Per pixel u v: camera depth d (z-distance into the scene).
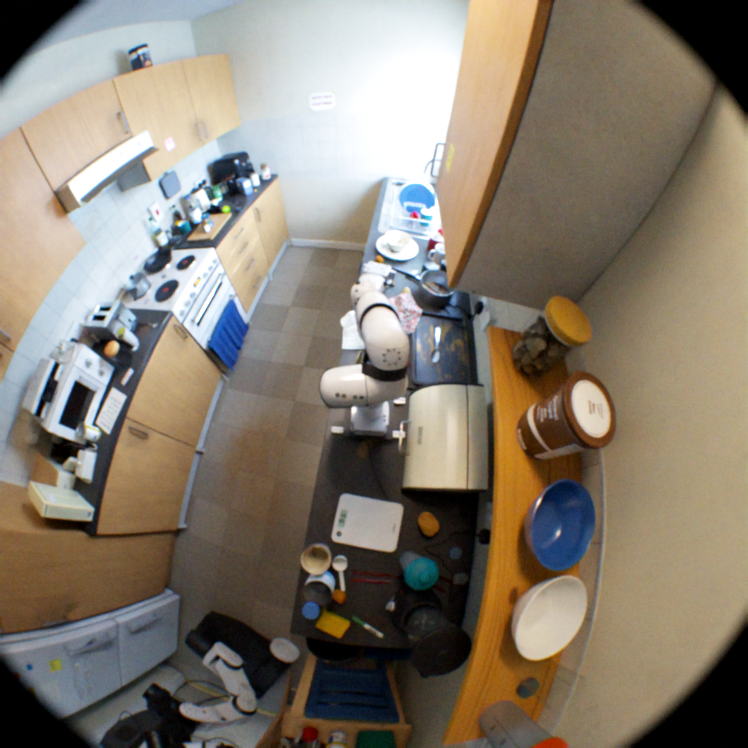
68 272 0.790
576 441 0.281
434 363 1.060
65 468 0.682
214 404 1.863
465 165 0.418
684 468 0.159
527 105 0.183
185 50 0.698
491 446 0.821
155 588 0.988
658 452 0.215
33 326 0.628
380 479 0.851
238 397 1.921
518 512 0.356
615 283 0.338
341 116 1.464
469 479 0.687
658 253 0.222
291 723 0.426
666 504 0.172
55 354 0.745
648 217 0.226
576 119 0.169
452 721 0.165
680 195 0.142
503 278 0.469
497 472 0.393
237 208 1.625
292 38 0.846
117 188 0.923
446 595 0.657
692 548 0.099
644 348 0.271
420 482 0.744
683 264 0.174
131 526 0.896
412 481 0.773
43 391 0.588
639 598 0.141
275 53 0.948
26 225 0.351
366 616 0.626
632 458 0.266
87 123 0.389
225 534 1.447
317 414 1.885
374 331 0.439
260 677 0.833
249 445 1.755
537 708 0.143
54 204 0.448
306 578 0.684
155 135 0.811
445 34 0.743
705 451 0.130
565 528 0.318
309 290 2.441
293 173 1.973
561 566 0.255
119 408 0.910
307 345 2.152
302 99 1.331
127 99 0.500
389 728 0.429
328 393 0.475
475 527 0.769
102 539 0.702
